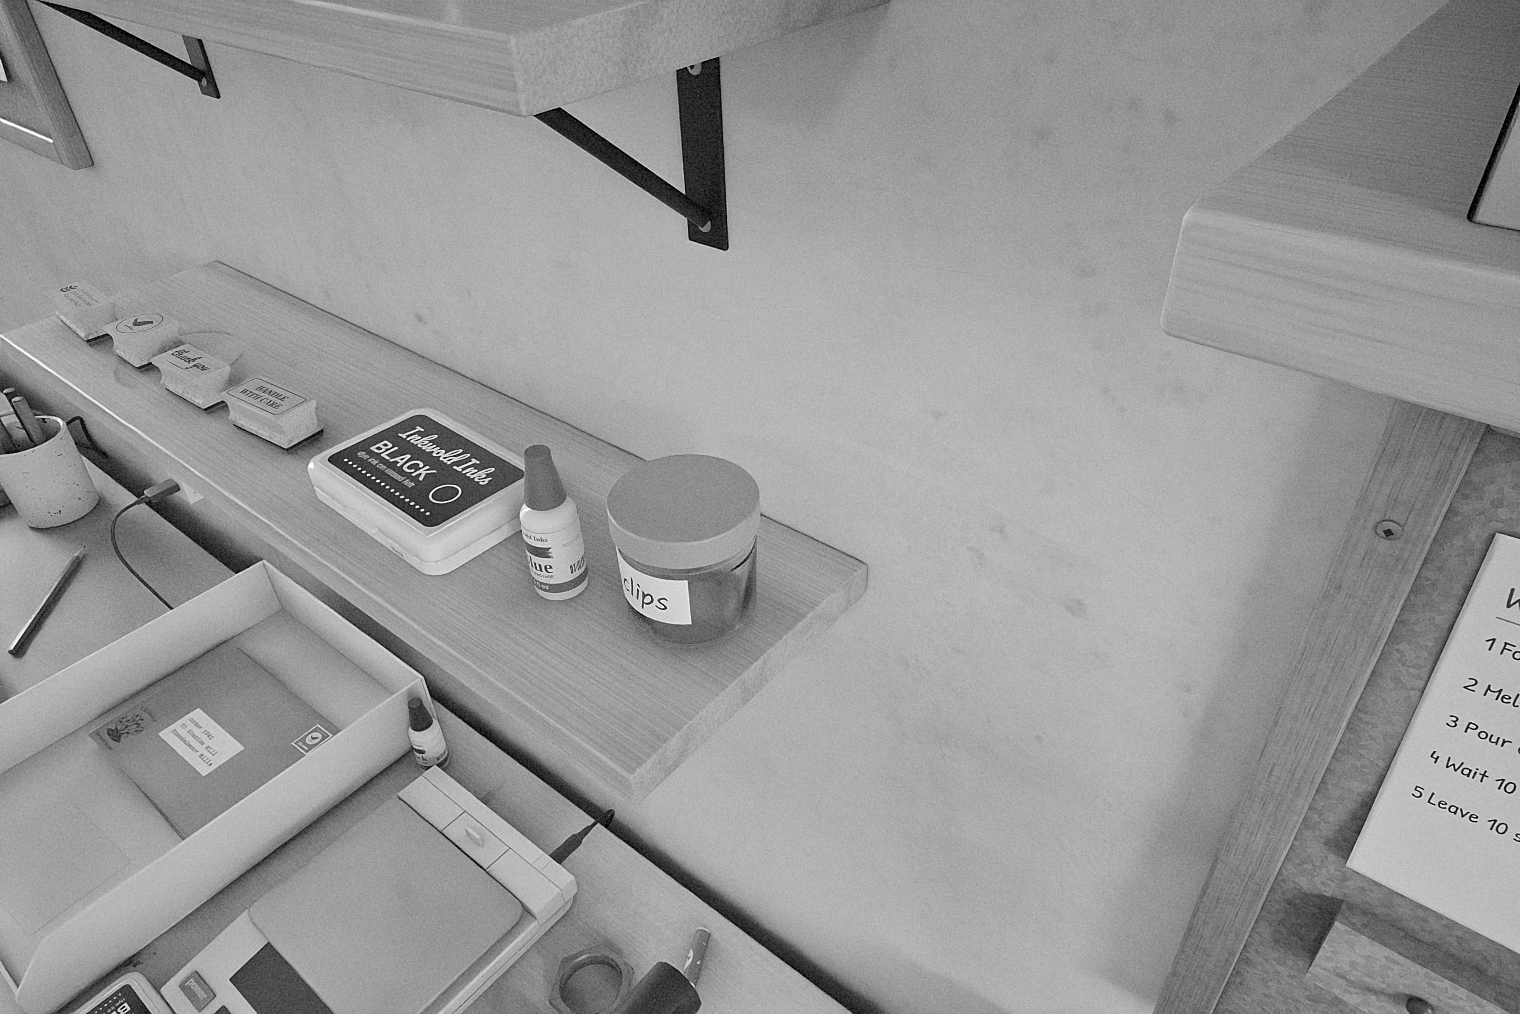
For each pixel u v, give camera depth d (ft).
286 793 2.562
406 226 1.972
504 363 1.986
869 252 1.294
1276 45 0.900
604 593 1.540
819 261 1.354
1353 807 1.186
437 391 2.049
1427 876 1.149
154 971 2.362
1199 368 1.089
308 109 1.994
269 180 2.243
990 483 1.351
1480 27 0.679
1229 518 1.152
